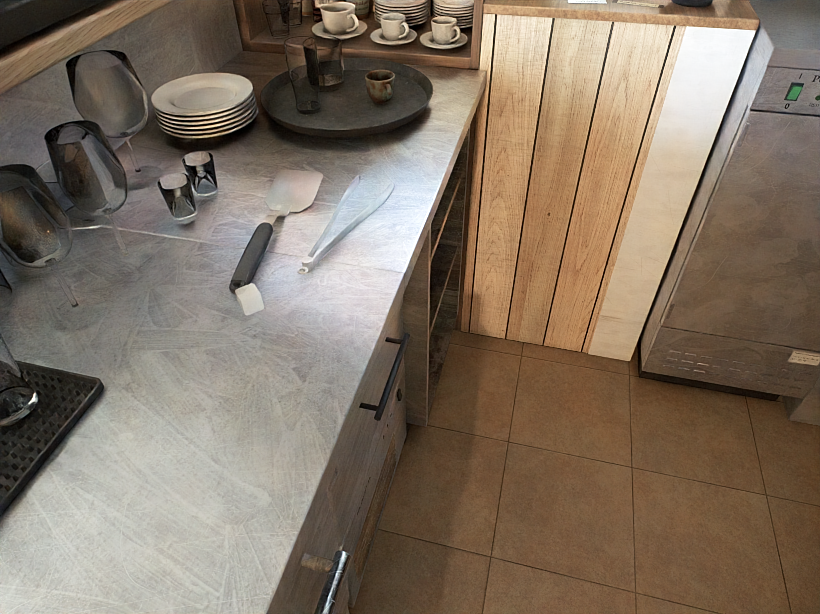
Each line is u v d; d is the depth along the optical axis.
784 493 1.492
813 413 1.616
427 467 1.564
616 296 1.673
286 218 0.898
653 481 1.523
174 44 1.186
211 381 0.660
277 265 0.813
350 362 0.678
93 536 0.528
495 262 1.702
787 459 1.565
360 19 1.536
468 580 1.345
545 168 1.460
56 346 0.704
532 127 1.397
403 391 1.400
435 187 0.957
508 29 1.261
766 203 1.245
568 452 1.591
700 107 1.269
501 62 1.312
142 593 0.490
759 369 1.557
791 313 1.414
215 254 0.833
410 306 1.249
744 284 1.393
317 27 1.444
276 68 1.352
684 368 1.621
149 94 1.138
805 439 1.610
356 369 0.670
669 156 1.359
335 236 0.833
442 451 1.600
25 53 0.841
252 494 0.556
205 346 0.700
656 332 1.575
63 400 0.636
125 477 0.571
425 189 0.953
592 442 1.614
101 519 0.539
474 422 1.669
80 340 0.711
